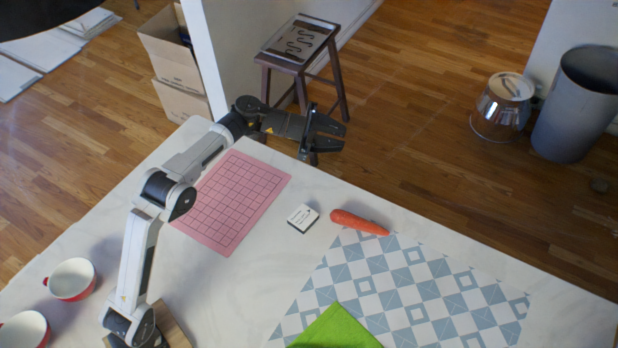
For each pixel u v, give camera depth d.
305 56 2.096
